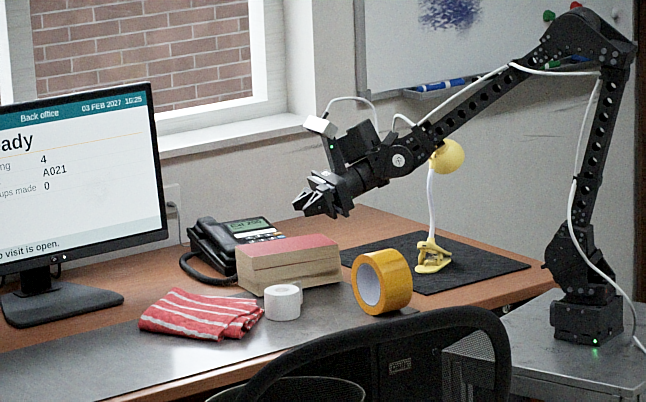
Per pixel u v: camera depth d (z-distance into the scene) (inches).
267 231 139.67
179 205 143.10
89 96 127.91
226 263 134.01
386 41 152.57
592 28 111.87
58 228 127.44
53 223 127.16
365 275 124.81
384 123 154.97
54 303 127.85
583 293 116.90
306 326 121.85
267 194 148.92
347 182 121.62
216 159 145.11
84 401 109.53
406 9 153.18
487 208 164.39
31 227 126.16
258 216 142.50
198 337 119.76
